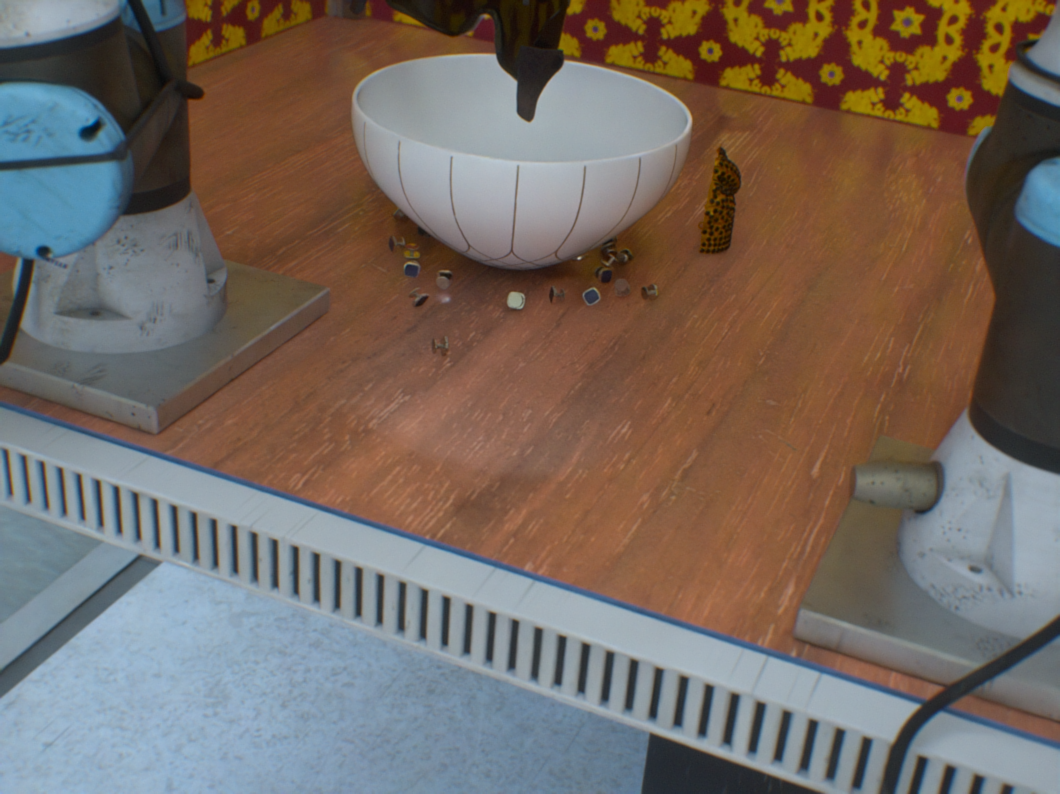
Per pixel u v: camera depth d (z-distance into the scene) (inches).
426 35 61.84
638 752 53.63
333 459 31.58
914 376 37.30
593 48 59.95
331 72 56.17
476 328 37.72
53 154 26.66
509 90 44.23
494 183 35.95
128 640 56.90
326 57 57.87
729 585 28.65
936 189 49.90
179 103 32.73
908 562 28.25
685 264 42.48
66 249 27.58
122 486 30.40
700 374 36.45
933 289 42.31
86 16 26.67
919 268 43.62
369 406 33.73
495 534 29.56
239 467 31.00
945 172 51.54
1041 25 52.65
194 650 56.68
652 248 43.34
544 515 30.31
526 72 36.18
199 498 30.06
